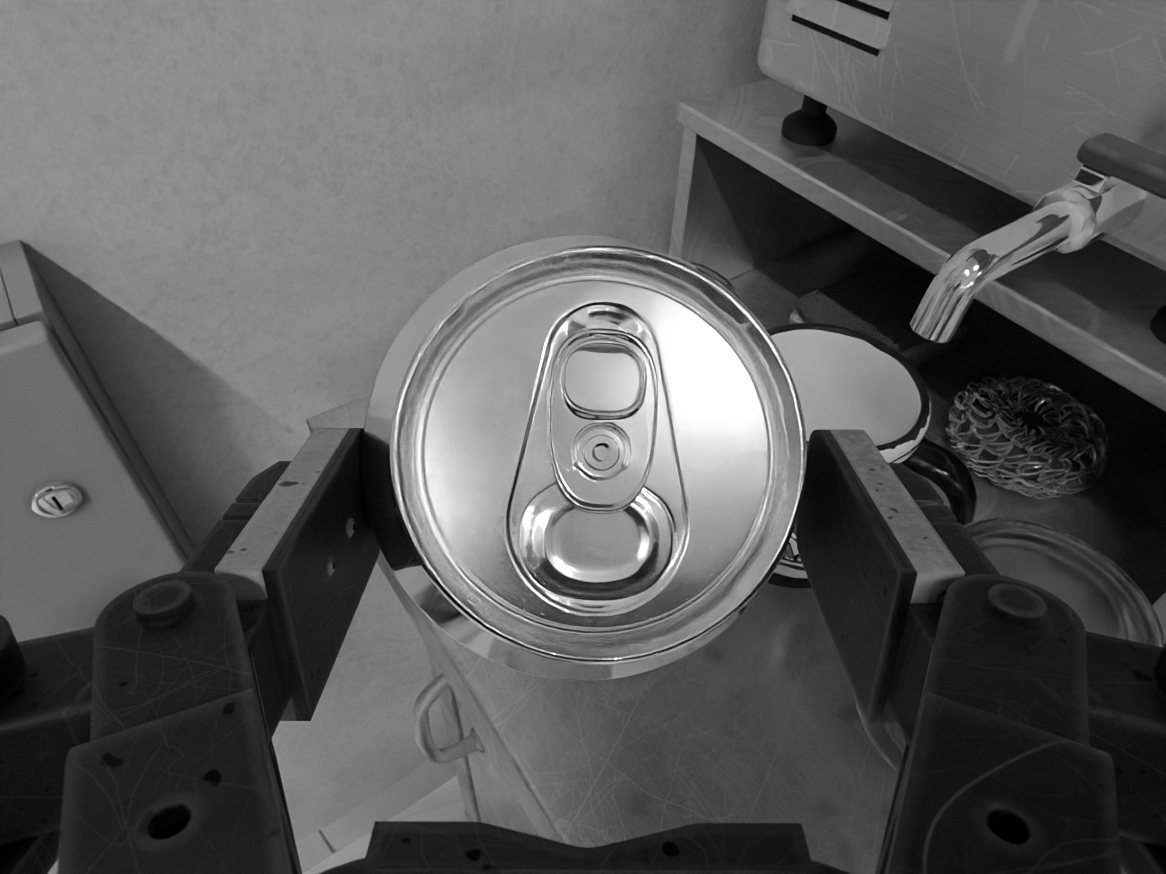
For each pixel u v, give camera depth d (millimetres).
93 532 414
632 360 103
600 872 52
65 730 70
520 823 607
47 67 355
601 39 512
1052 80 271
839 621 101
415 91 461
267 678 83
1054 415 414
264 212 454
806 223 550
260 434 550
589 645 100
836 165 382
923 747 54
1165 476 420
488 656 109
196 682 66
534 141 531
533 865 53
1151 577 373
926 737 54
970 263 232
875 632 89
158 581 78
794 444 102
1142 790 71
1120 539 389
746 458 104
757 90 444
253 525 89
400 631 808
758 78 616
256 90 411
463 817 1089
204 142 412
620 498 101
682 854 54
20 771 70
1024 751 53
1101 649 77
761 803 296
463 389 100
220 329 483
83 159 385
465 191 524
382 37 431
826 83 348
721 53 578
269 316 497
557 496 101
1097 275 320
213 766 52
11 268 372
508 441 100
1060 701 64
